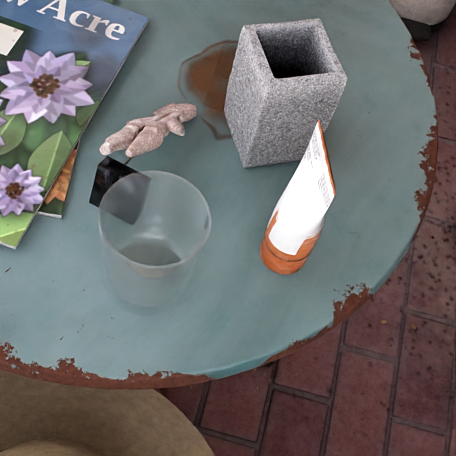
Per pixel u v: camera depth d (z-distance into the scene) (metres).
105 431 0.795
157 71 0.726
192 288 0.619
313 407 1.333
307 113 0.631
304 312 0.623
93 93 0.689
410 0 1.754
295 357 1.374
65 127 0.666
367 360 1.392
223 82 0.731
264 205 0.668
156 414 0.820
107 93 0.704
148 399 0.828
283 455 1.283
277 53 0.649
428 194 0.701
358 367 1.383
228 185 0.673
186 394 1.311
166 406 0.828
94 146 0.673
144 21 0.742
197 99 0.716
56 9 0.733
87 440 0.786
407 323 1.442
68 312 0.593
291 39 0.639
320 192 0.540
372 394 1.361
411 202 0.693
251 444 1.287
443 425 1.351
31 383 0.815
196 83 0.724
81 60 0.706
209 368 0.588
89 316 0.594
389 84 0.762
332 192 0.519
